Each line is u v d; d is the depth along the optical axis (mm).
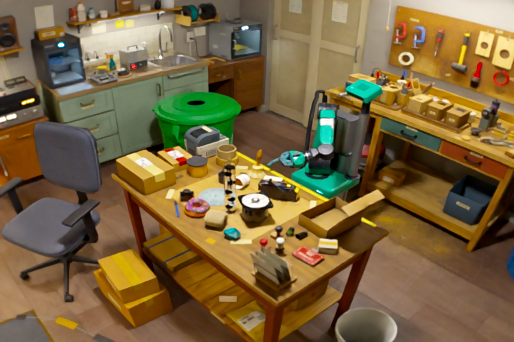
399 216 3007
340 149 2405
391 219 2976
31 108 2911
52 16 3013
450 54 2755
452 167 3172
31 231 2108
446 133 2432
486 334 1998
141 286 1972
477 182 2797
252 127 4267
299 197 1860
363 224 1695
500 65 2491
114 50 3550
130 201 2070
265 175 1989
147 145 3649
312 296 1921
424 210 2813
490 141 2316
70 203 2360
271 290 1373
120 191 3229
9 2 2716
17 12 2804
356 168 2383
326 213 1755
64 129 2098
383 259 2603
